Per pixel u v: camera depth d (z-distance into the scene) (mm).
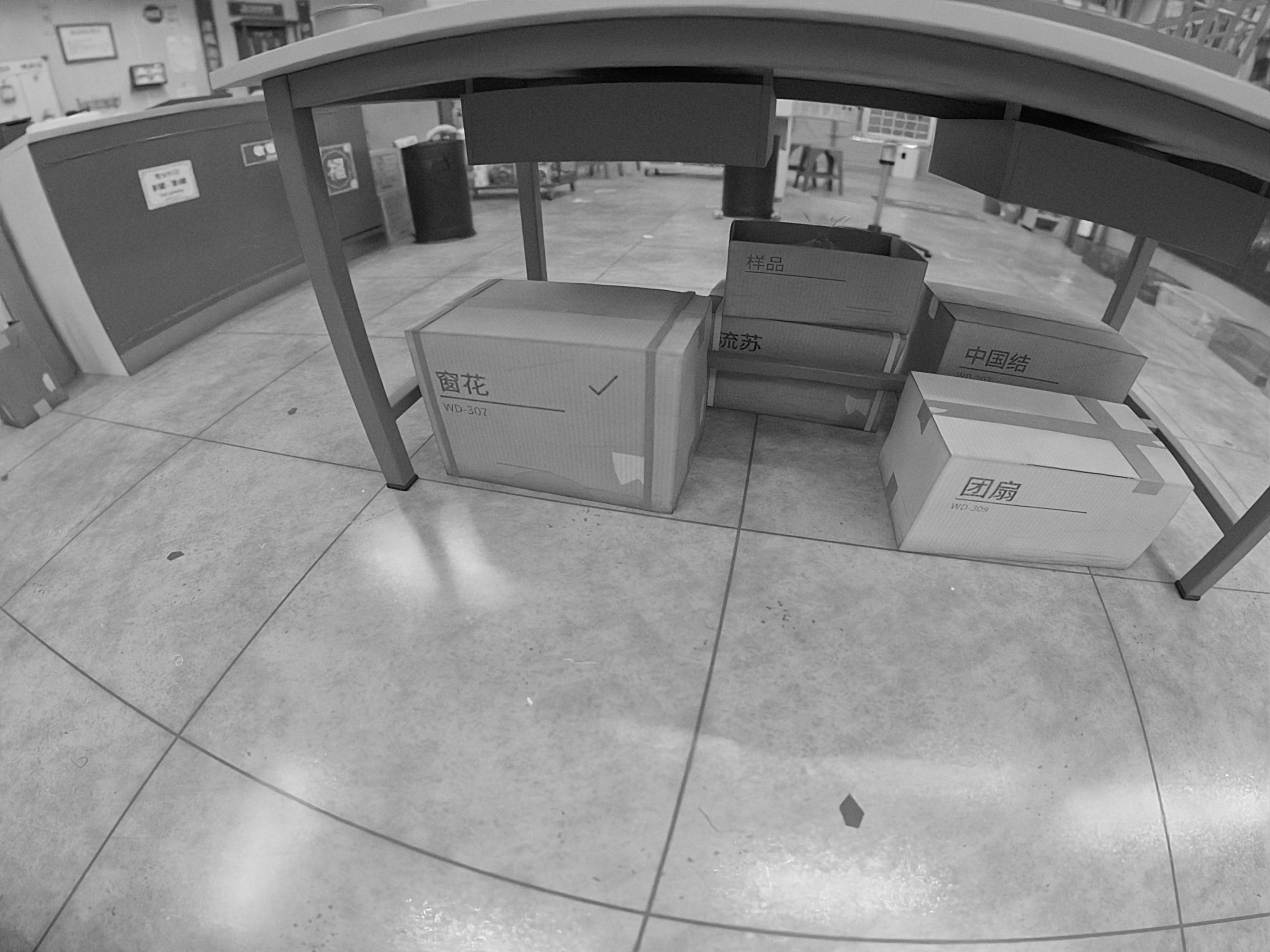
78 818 384
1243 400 1253
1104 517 652
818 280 870
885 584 730
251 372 1329
